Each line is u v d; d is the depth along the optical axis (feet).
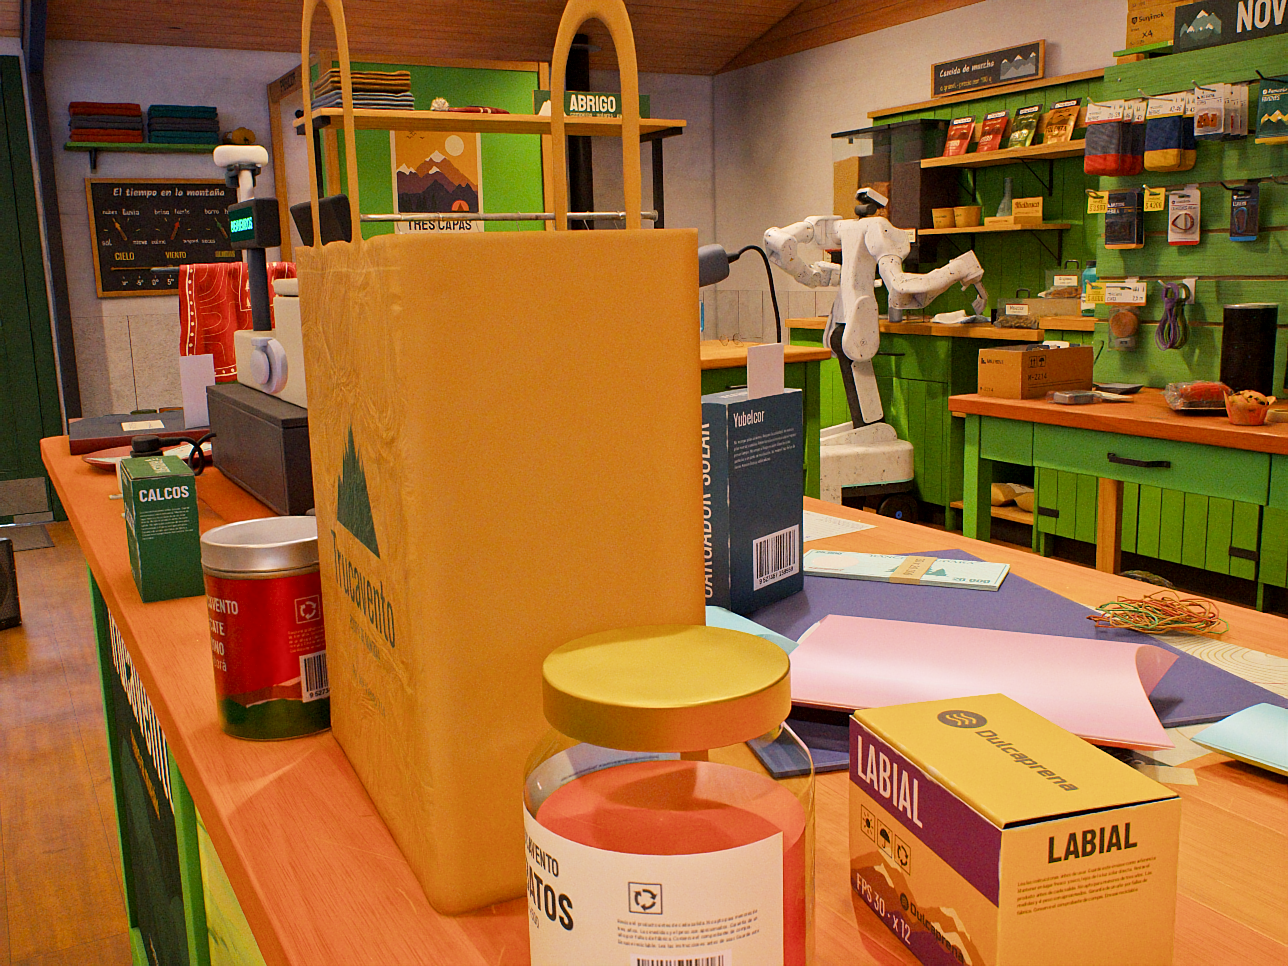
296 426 3.715
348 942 1.436
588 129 14.067
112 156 18.606
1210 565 12.831
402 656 1.520
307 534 2.070
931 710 1.483
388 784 1.688
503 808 1.494
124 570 3.290
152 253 19.037
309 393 1.934
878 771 1.424
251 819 1.767
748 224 22.918
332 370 1.748
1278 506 6.897
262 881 1.586
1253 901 1.468
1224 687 2.149
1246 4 8.206
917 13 18.366
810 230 16.548
